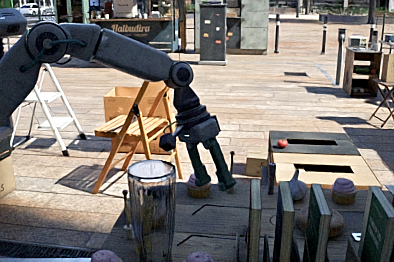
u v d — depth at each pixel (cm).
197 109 75.9
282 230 60.6
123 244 80.2
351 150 234.9
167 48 748.6
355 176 199.8
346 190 94.4
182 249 78.8
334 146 241.7
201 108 76.0
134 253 77.3
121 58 69.9
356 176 199.8
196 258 67.2
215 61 792.7
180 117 76.0
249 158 291.2
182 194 101.6
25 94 65.5
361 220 88.4
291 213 59.6
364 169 208.1
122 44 69.9
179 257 76.2
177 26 786.0
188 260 67.0
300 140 270.1
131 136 248.4
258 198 63.5
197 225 87.4
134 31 745.8
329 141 267.9
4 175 259.9
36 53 63.5
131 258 75.8
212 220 89.5
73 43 66.2
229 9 923.5
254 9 912.1
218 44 784.1
